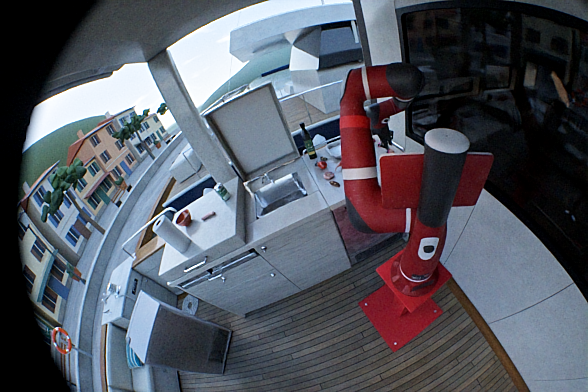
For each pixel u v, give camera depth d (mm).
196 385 976
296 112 3765
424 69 1225
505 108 1786
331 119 2915
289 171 1285
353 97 451
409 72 389
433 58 1168
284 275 1263
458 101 1602
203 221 975
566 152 1350
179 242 796
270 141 1258
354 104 458
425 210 390
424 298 647
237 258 964
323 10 1910
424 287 667
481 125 1599
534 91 2000
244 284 1150
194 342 950
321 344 1258
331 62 2607
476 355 917
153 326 666
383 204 460
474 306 1175
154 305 764
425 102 1491
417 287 645
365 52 1070
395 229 527
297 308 1498
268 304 1477
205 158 1157
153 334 642
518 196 770
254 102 1017
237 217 946
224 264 949
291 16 1835
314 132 2984
